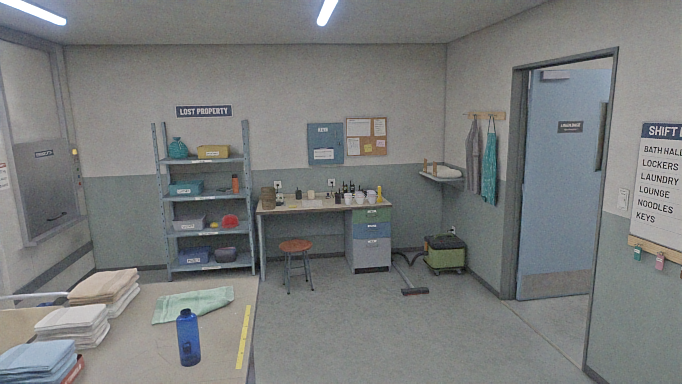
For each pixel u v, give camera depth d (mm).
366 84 4691
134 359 1542
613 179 2437
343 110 4712
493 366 2841
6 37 3267
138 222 4642
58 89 4019
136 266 4727
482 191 3886
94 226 4585
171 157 4348
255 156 4677
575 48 2692
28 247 3483
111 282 1940
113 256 4677
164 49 4337
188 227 4413
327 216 4884
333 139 4657
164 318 1835
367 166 4876
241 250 4864
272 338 3261
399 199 5009
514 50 3385
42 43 3848
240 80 4499
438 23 3607
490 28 3746
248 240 4853
